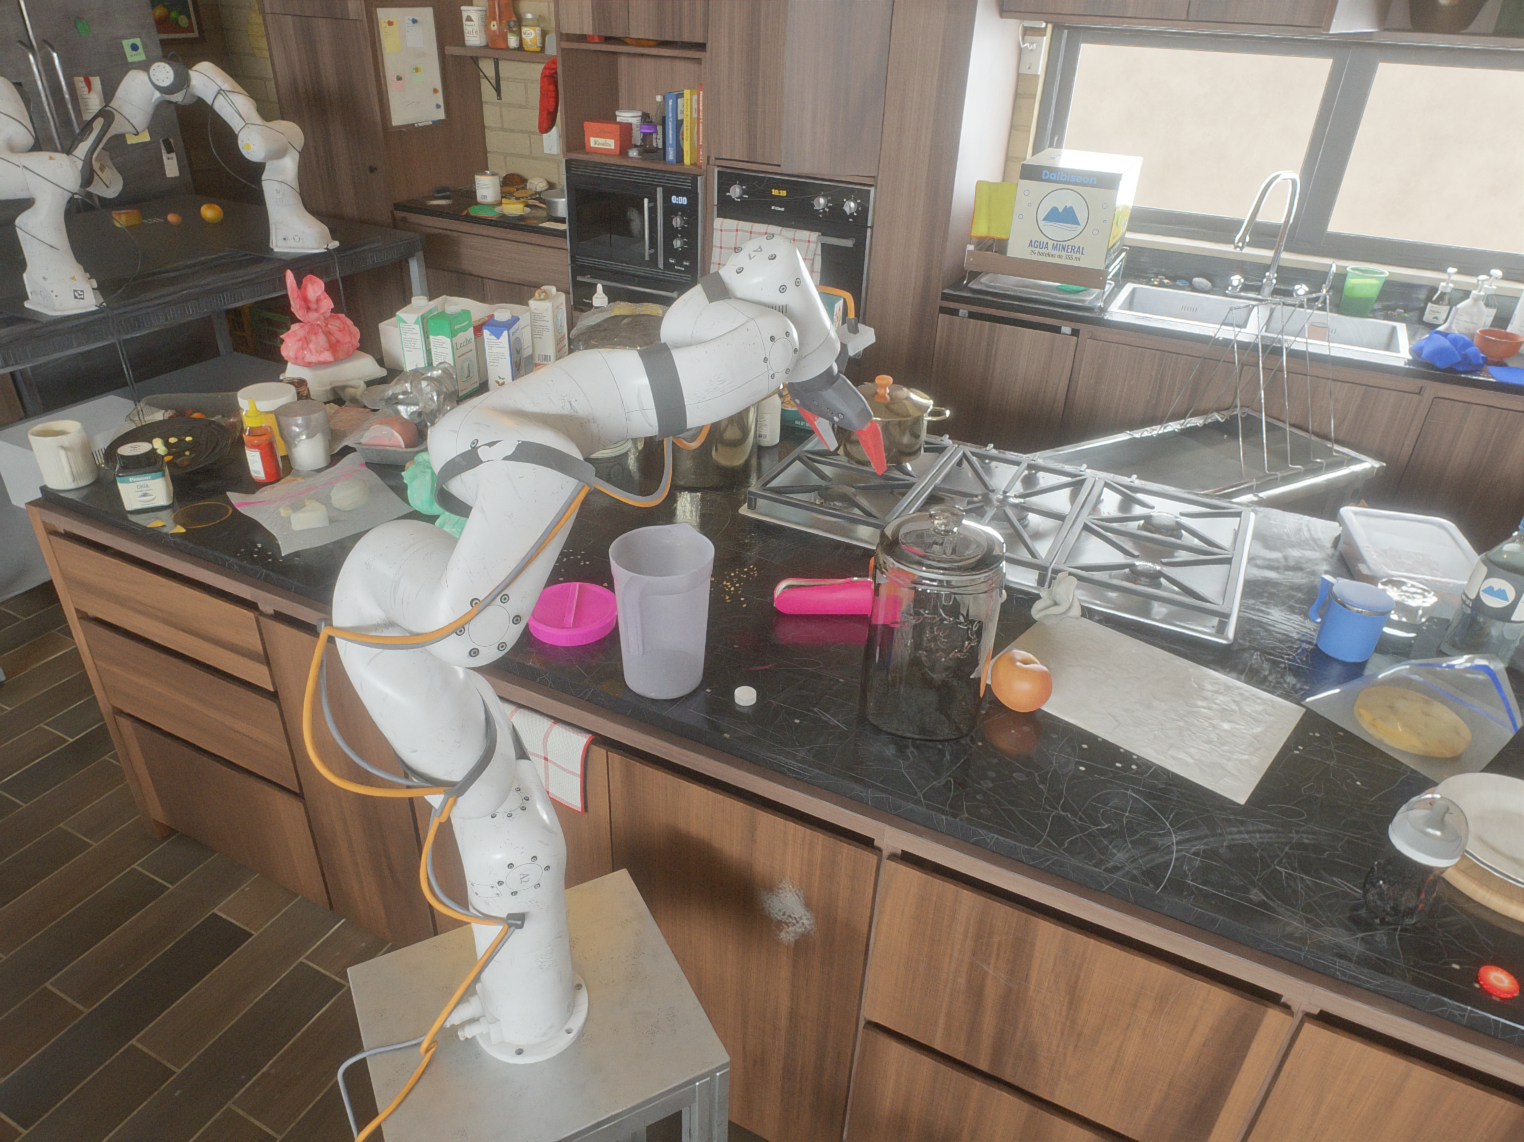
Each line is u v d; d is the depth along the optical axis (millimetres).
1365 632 1564
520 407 814
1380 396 2935
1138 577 1752
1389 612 1551
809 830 1367
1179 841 1252
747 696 1452
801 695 1478
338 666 1716
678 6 3366
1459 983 1086
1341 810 1309
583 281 4005
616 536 1869
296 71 4220
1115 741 1412
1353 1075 1139
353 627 825
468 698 864
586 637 1566
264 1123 1840
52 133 3844
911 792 1311
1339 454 2701
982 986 1348
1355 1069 1134
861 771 1342
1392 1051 1109
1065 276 3243
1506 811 1272
